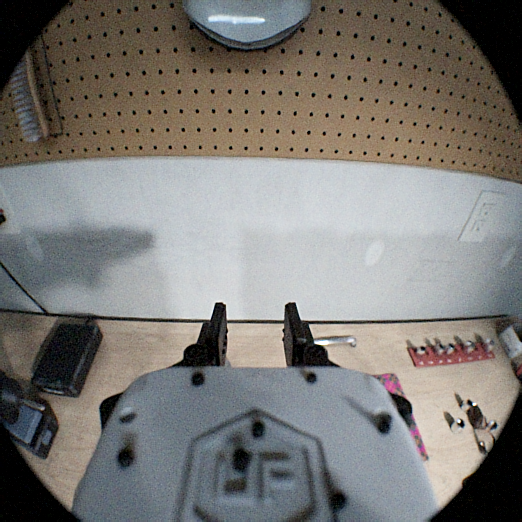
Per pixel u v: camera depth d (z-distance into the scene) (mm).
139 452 65
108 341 612
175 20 312
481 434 455
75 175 459
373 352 612
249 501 54
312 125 396
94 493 54
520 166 419
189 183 475
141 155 420
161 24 314
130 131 396
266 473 60
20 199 482
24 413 398
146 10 302
